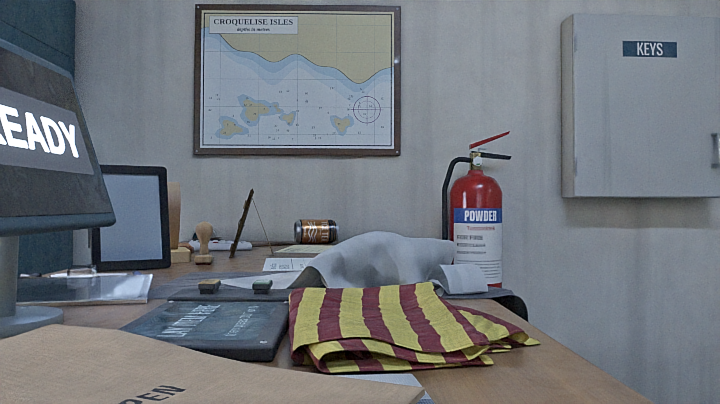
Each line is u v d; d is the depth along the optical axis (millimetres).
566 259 1686
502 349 424
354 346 369
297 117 1653
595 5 1693
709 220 1697
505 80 1684
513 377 361
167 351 375
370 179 1672
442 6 1681
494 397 324
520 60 1686
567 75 1638
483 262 1507
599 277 1688
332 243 1573
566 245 1686
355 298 539
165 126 1658
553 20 1689
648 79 1594
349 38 1658
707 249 1697
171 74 1660
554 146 1687
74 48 1618
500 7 1685
